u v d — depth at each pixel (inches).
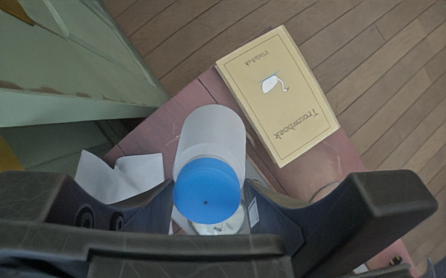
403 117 48.21
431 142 49.82
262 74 13.84
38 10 8.60
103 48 18.11
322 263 2.08
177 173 5.73
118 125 41.01
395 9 44.64
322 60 45.09
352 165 16.52
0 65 4.57
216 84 15.07
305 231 2.45
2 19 5.71
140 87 21.56
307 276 2.42
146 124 15.07
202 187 4.67
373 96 46.92
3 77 4.45
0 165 5.32
